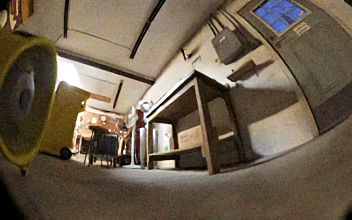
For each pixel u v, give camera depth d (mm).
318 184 80
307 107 622
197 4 1900
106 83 3655
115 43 2407
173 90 1277
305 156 285
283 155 538
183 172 999
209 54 1878
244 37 1318
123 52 2711
